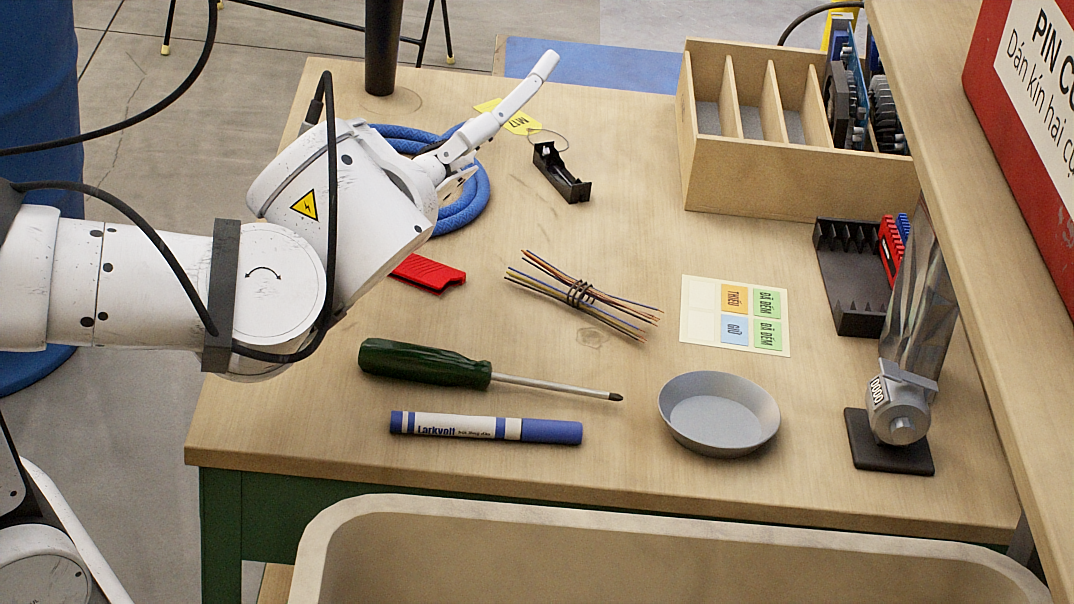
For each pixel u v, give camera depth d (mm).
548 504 1184
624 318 1339
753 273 1414
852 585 1048
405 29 3542
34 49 2178
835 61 1519
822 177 1465
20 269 948
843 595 1052
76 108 2355
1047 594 1020
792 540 1036
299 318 991
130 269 971
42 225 961
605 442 1207
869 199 1476
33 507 1501
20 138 2217
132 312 973
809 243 1464
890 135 1507
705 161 1459
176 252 984
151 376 2487
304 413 1198
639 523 1035
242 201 2914
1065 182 605
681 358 1302
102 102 3149
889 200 1476
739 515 1177
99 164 2965
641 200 1495
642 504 1174
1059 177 611
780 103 1542
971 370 1330
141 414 2413
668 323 1340
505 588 1049
